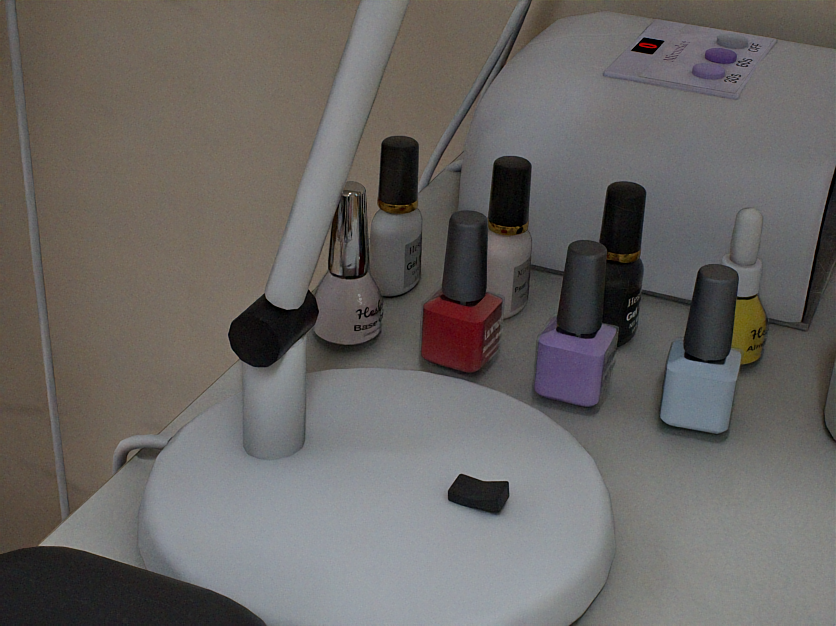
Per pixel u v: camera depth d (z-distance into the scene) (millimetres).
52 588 447
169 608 442
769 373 701
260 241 1142
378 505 548
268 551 527
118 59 1121
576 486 573
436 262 786
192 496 555
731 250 683
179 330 1213
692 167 734
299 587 512
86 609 440
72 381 1286
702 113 746
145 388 1256
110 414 1285
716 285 620
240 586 513
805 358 715
